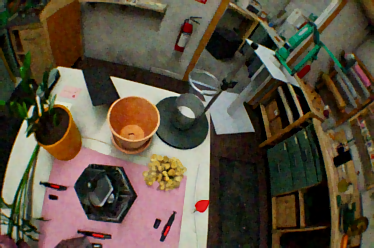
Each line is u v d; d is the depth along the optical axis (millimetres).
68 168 357
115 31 1328
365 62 851
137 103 427
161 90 621
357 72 892
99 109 482
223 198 1424
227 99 2109
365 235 495
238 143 1827
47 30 676
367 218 536
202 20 1250
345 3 562
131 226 360
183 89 1904
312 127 1198
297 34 968
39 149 331
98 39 1386
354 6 512
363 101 953
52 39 804
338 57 1202
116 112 399
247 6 2313
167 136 523
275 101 1892
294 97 1484
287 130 1509
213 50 2512
